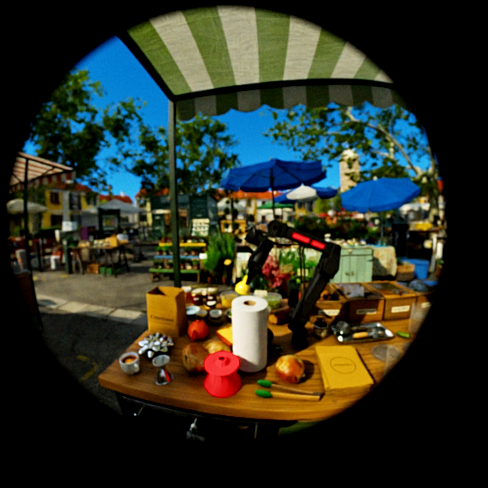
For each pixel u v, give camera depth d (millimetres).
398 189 3484
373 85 1034
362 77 1022
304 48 846
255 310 611
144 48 838
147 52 869
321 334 770
